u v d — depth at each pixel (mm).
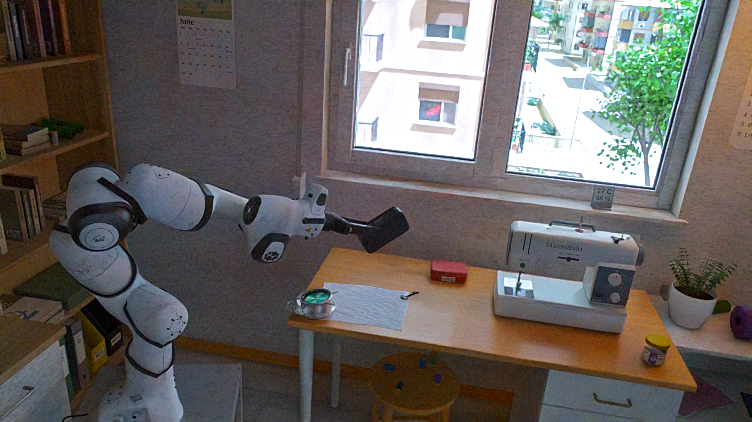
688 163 2083
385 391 1885
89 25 2150
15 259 1901
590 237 1736
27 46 1921
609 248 1709
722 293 2192
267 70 2192
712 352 1875
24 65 1826
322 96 2190
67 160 2382
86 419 1444
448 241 2316
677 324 2016
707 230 2116
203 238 2518
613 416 1660
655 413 1631
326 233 2401
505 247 2281
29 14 1941
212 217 2471
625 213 2132
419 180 2334
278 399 2463
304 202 1347
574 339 1736
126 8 2202
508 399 2531
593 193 2151
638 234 2158
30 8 1933
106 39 2262
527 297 1791
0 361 1455
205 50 2202
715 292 1988
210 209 1209
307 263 2470
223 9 2132
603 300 1756
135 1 2186
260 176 2360
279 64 2175
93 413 1466
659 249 2173
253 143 2312
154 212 1140
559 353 1661
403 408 1819
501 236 2268
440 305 1870
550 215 2201
